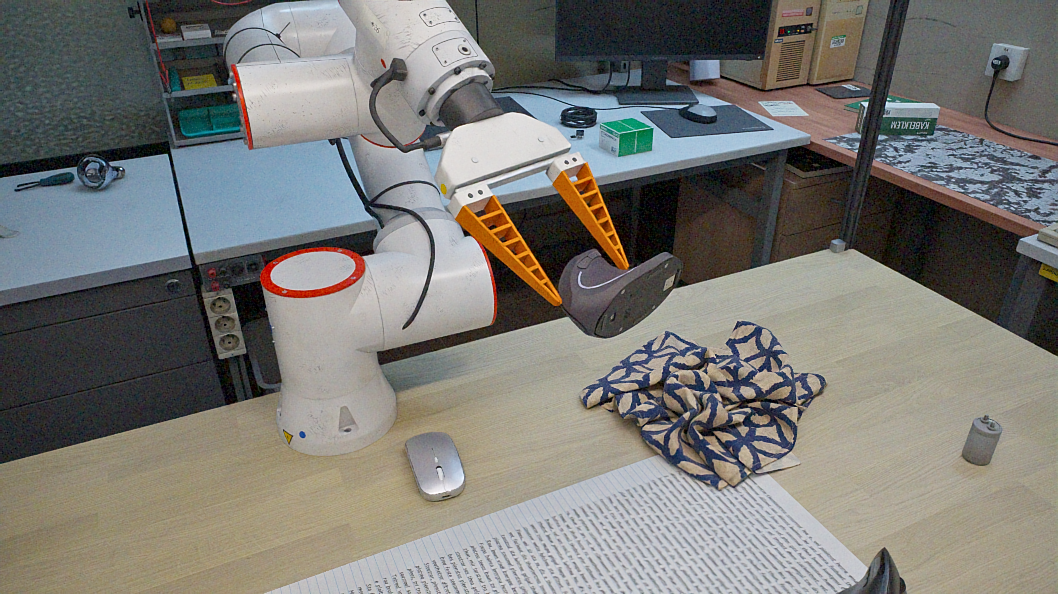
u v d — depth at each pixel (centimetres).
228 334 154.5
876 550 77.3
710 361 97.7
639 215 285.2
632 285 58.4
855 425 94.3
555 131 66.4
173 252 142.1
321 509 83.0
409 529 80.4
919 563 75.9
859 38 244.5
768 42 233.8
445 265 89.3
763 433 91.3
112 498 84.7
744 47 219.6
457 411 97.4
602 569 75.6
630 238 282.9
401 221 91.6
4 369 137.2
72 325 139.0
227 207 160.3
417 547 78.2
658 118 210.7
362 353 88.4
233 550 78.1
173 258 140.4
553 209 284.9
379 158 96.8
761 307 119.1
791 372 96.2
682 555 77.0
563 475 87.2
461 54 62.2
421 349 242.0
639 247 290.5
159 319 145.6
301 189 168.7
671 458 87.4
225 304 150.9
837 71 245.9
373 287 86.0
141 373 148.8
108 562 77.0
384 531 80.2
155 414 154.0
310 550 78.0
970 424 94.2
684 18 215.7
